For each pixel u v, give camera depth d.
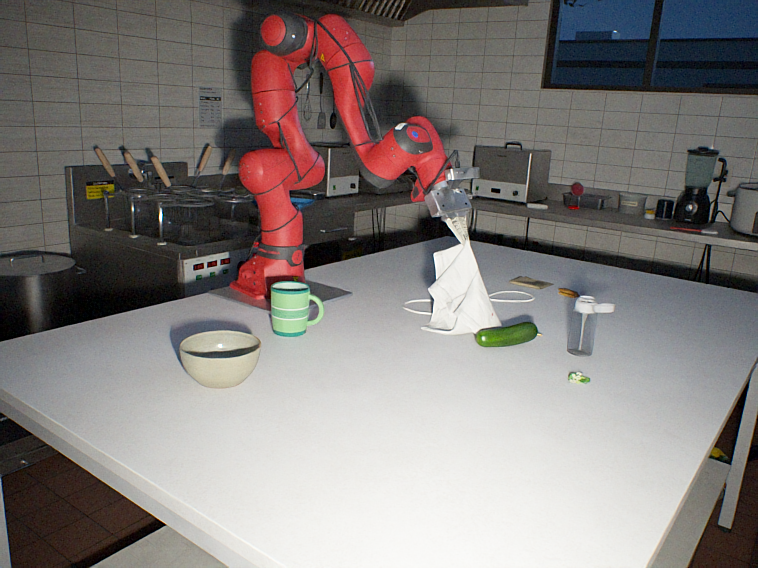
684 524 1.872
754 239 2.955
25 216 2.681
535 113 3.949
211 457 0.956
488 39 4.039
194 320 1.537
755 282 3.418
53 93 2.673
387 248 4.799
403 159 1.511
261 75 1.607
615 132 3.695
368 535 0.801
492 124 4.128
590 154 3.800
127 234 2.614
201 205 2.501
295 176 1.652
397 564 0.753
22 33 2.531
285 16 1.507
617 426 1.123
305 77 3.843
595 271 2.256
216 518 0.818
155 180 3.030
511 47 3.962
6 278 2.198
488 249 2.521
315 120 3.988
